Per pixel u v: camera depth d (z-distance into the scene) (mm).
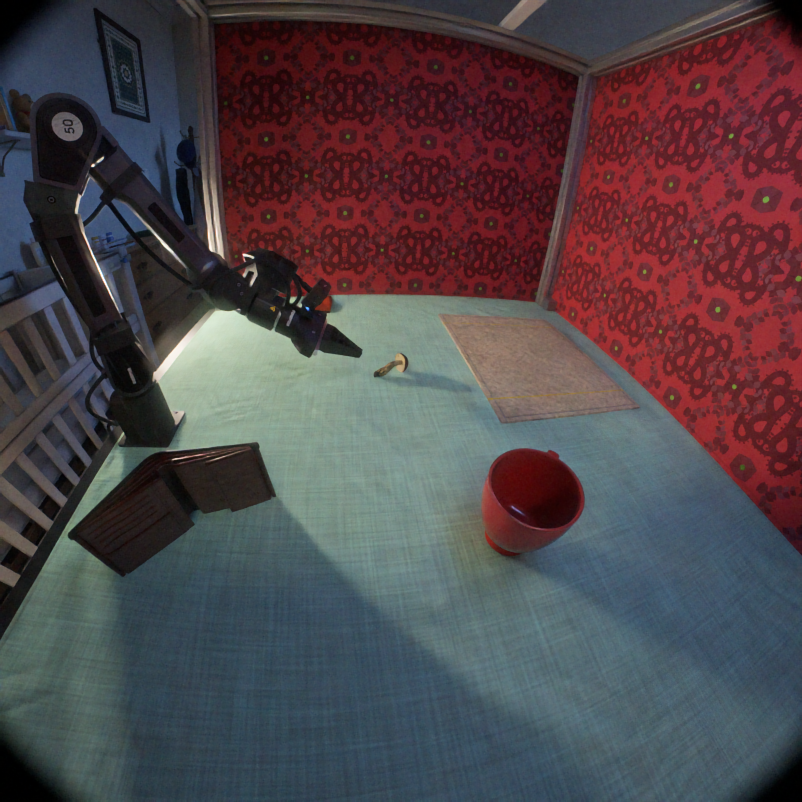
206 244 2209
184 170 1916
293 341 472
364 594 265
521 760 146
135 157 1454
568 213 801
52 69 703
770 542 285
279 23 426
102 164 195
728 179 338
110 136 187
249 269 437
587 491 381
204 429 418
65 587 194
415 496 367
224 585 248
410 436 451
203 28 376
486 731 166
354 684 195
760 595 228
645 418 527
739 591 237
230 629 215
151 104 1450
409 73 551
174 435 400
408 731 166
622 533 324
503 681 200
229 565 266
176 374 525
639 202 552
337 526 325
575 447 452
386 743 158
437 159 705
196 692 164
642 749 139
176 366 547
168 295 1570
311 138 621
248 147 599
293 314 472
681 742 137
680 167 423
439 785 134
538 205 814
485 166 729
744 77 256
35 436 540
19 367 496
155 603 214
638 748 140
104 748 112
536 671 205
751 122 272
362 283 896
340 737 158
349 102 579
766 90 236
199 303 2034
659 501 363
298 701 176
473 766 144
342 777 135
